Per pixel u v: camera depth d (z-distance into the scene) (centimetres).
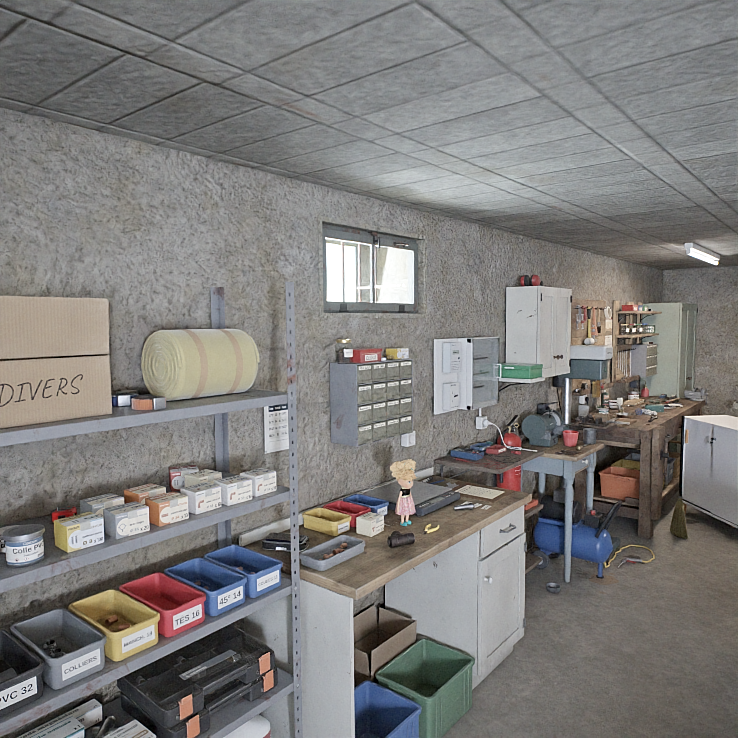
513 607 293.4
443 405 335.0
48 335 138.7
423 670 279.3
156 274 197.8
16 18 113.8
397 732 216.5
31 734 168.3
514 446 380.1
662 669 290.0
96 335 147.6
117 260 187.5
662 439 456.6
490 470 312.8
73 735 165.4
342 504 265.2
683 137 192.3
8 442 128.3
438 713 240.7
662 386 639.8
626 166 228.1
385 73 140.6
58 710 180.1
